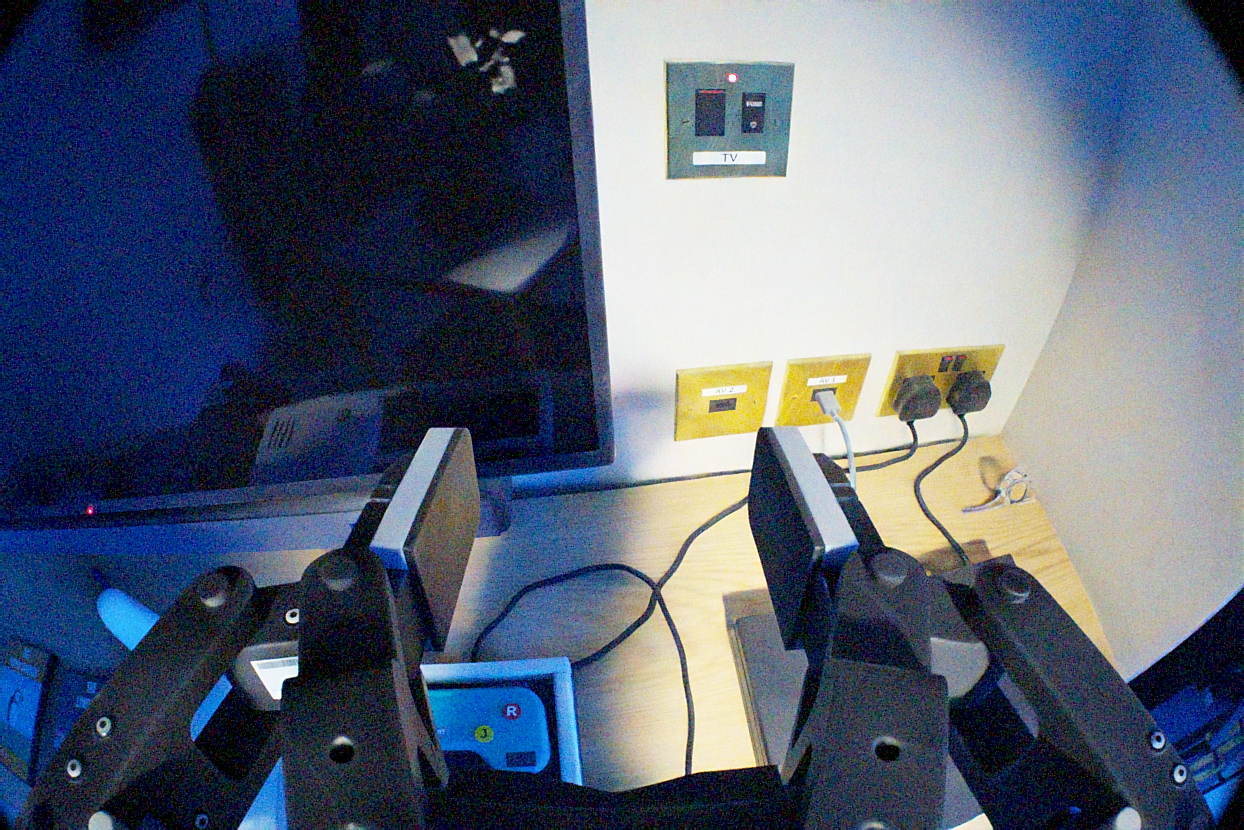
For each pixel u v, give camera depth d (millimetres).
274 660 62
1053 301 467
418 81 172
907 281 442
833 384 516
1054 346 494
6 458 261
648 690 422
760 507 105
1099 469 438
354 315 242
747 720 389
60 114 129
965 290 453
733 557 502
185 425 272
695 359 486
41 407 238
